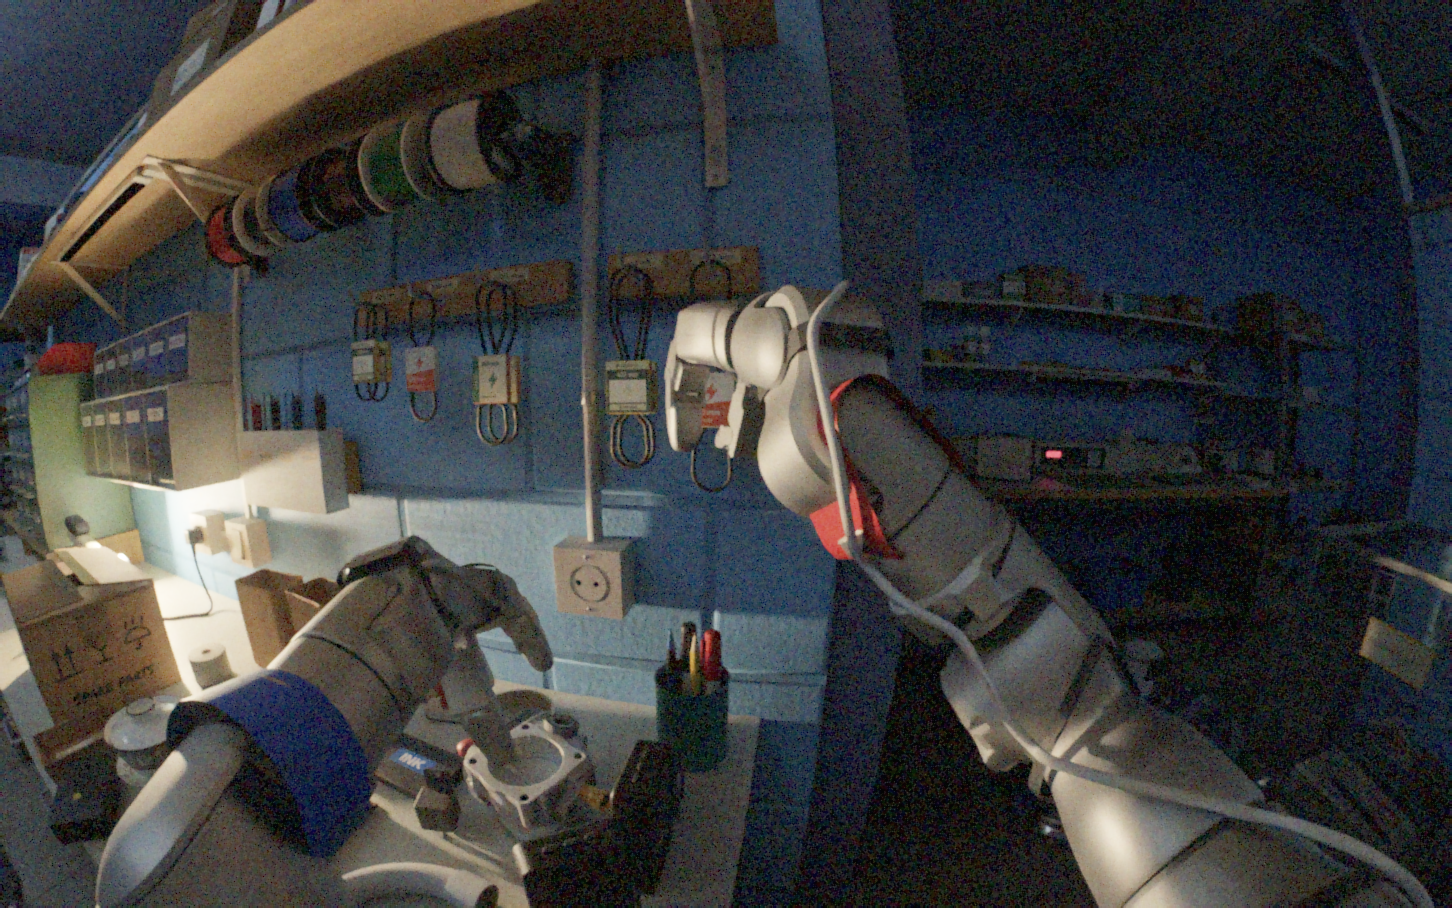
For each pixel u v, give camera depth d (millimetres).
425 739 467
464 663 286
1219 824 71
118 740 255
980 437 2003
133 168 403
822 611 510
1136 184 1991
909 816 1221
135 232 595
